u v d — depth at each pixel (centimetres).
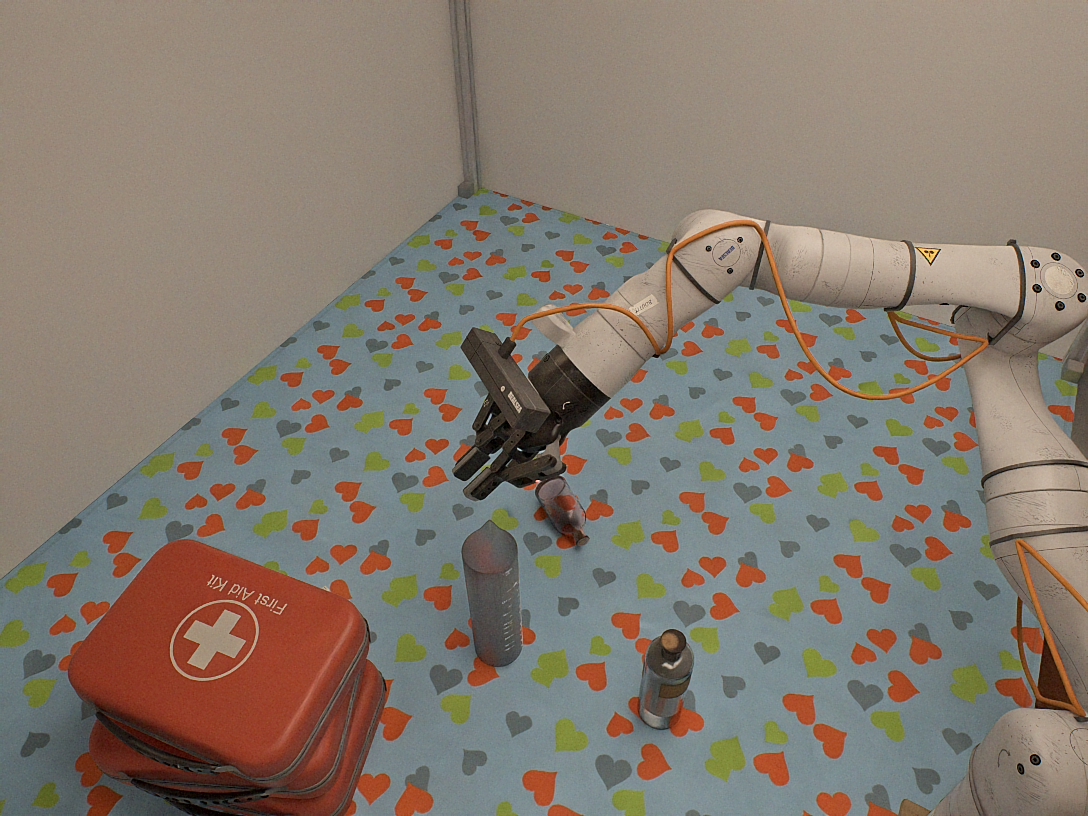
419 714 100.4
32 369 107.4
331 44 134.8
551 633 108.1
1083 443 180.1
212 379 137.2
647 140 159.5
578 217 179.6
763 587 113.0
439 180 177.1
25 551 116.2
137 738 76.2
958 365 77.0
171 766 75.6
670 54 146.1
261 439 132.9
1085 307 74.5
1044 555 68.9
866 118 136.4
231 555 87.3
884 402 138.6
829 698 101.7
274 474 127.6
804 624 108.9
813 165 146.1
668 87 150.3
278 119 130.2
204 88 115.9
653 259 168.3
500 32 160.3
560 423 77.3
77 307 110.1
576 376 75.8
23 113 95.1
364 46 141.9
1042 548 69.0
